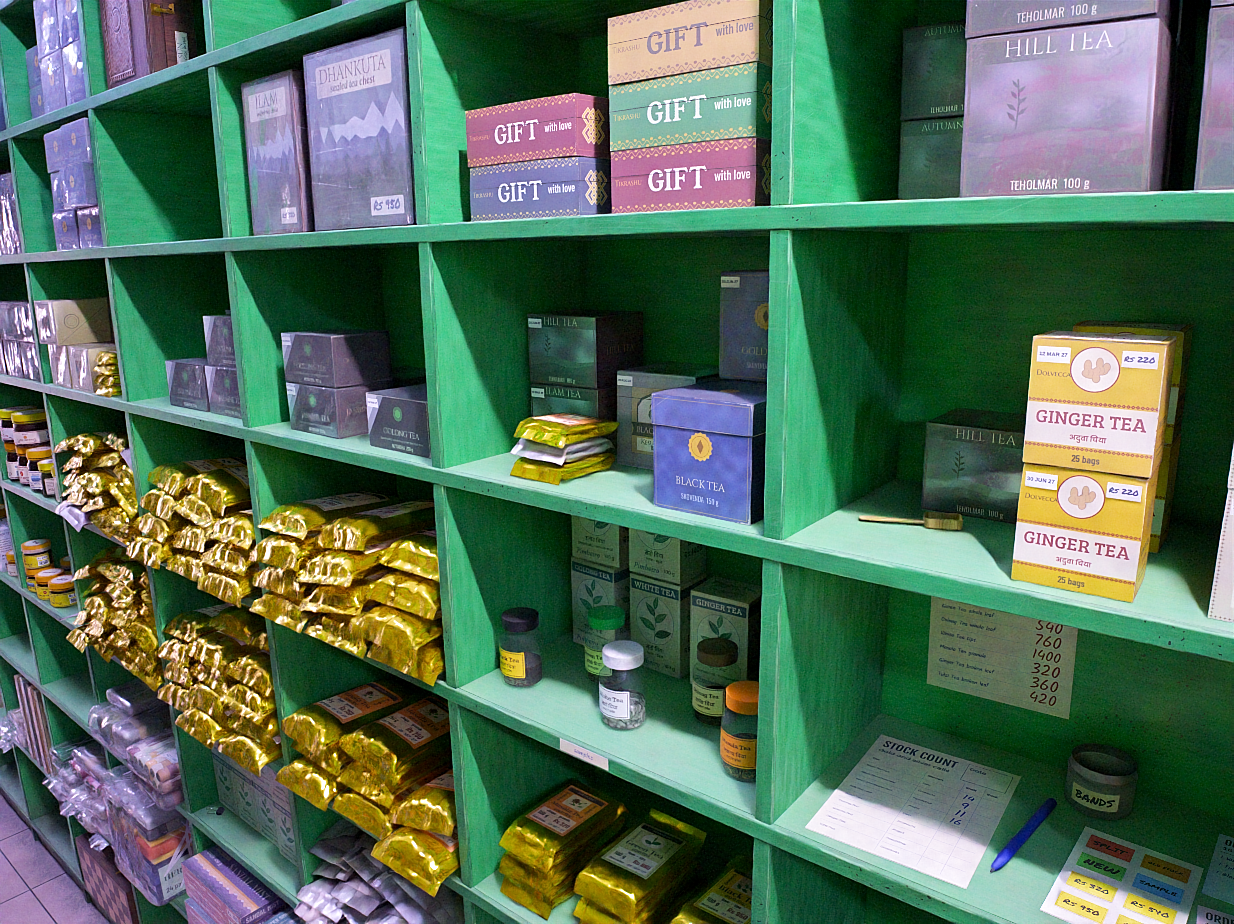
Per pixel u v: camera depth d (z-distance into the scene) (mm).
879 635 975
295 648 1412
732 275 893
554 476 949
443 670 1118
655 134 790
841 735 926
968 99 607
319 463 1404
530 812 1163
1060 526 623
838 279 773
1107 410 588
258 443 1315
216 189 1650
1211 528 758
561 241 1133
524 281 1090
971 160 614
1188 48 644
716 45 734
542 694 1075
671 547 1077
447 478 1018
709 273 1052
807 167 702
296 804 1449
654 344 1123
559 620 1231
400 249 1407
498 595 1128
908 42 779
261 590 1394
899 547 730
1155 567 669
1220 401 744
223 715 1534
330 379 1193
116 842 2160
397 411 1107
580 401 1057
